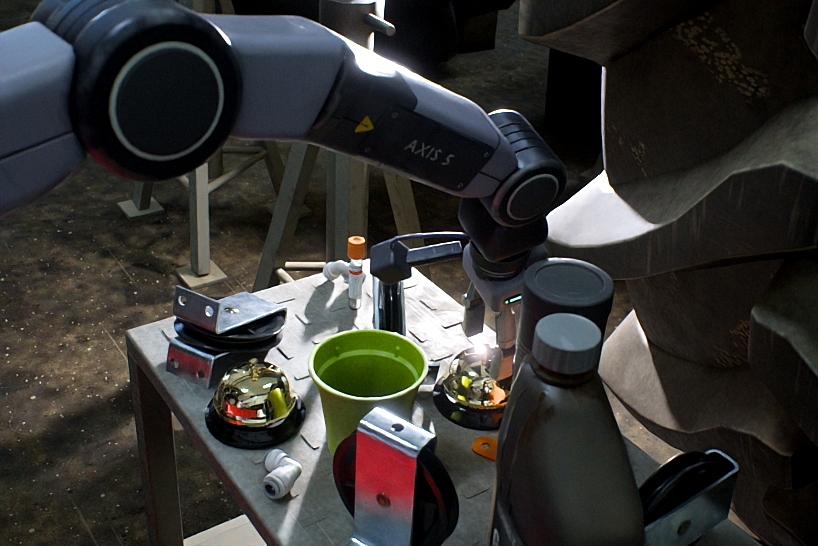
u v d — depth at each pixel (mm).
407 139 557
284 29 495
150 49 420
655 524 651
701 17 769
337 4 1367
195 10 1814
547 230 690
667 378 1055
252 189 2311
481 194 626
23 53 417
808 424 753
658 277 961
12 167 413
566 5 819
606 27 816
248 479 769
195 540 1099
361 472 684
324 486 766
